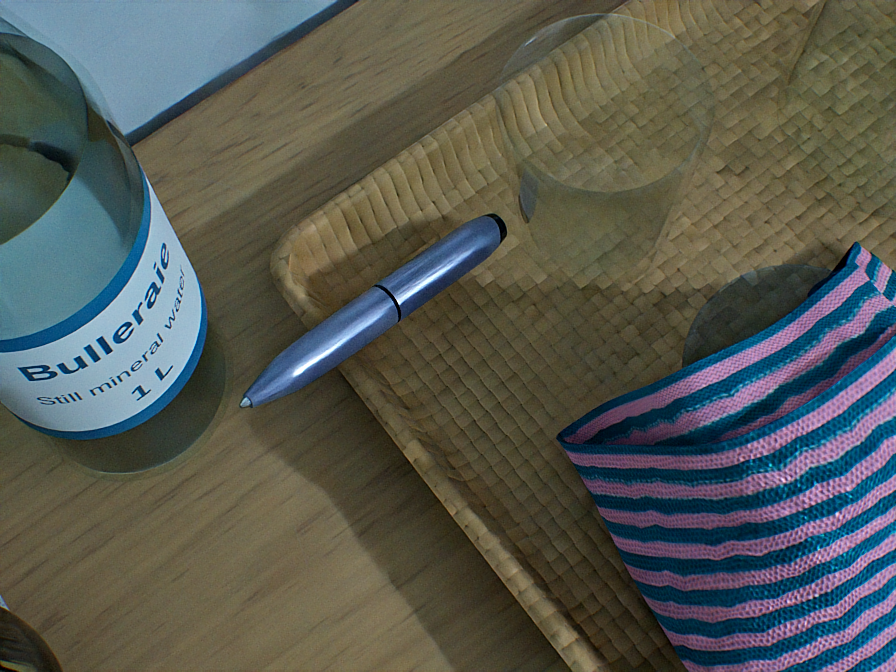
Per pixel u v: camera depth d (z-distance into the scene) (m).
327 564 0.480
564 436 0.471
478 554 0.479
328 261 0.519
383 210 0.521
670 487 0.414
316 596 0.475
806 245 0.519
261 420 0.505
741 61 0.556
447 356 0.506
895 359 0.393
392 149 0.552
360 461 0.496
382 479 0.493
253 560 0.482
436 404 0.498
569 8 0.579
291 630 0.470
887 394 0.389
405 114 0.559
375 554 0.481
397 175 0.515
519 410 0.495
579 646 0.435
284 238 0.503
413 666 0.463
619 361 0.502
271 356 0.516
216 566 0.481
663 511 0.421
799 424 0.383
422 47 0.574
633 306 0.511
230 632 0.471
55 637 0.473
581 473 0.457
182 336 0.435
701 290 0.513
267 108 0.564
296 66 0.572
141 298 0.396
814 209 0.525
